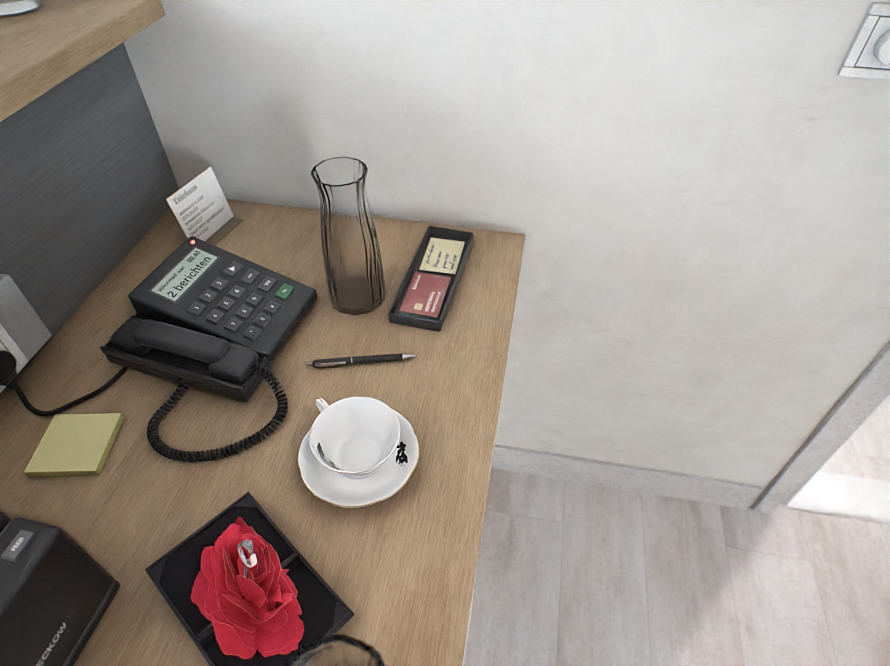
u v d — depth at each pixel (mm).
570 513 1412
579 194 893
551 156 856
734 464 1321
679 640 1218
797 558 1343
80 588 483
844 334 998
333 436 632
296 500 608
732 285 965
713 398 1173
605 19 713
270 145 928
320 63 816
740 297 980
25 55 613
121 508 599
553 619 1243
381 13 754
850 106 735
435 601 540
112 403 692
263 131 912
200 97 888
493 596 1274
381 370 733
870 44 674
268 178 975
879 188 804
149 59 858
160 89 891
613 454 1377
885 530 1393
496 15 731
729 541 1369
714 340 1060
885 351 996
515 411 1323
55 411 676
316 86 842
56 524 587
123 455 643
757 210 860
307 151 924
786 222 866
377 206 977
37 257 729
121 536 579
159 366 690
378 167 922
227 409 688
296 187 979
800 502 1438
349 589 546
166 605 534
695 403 1194
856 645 1216
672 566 1326
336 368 735
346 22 770
